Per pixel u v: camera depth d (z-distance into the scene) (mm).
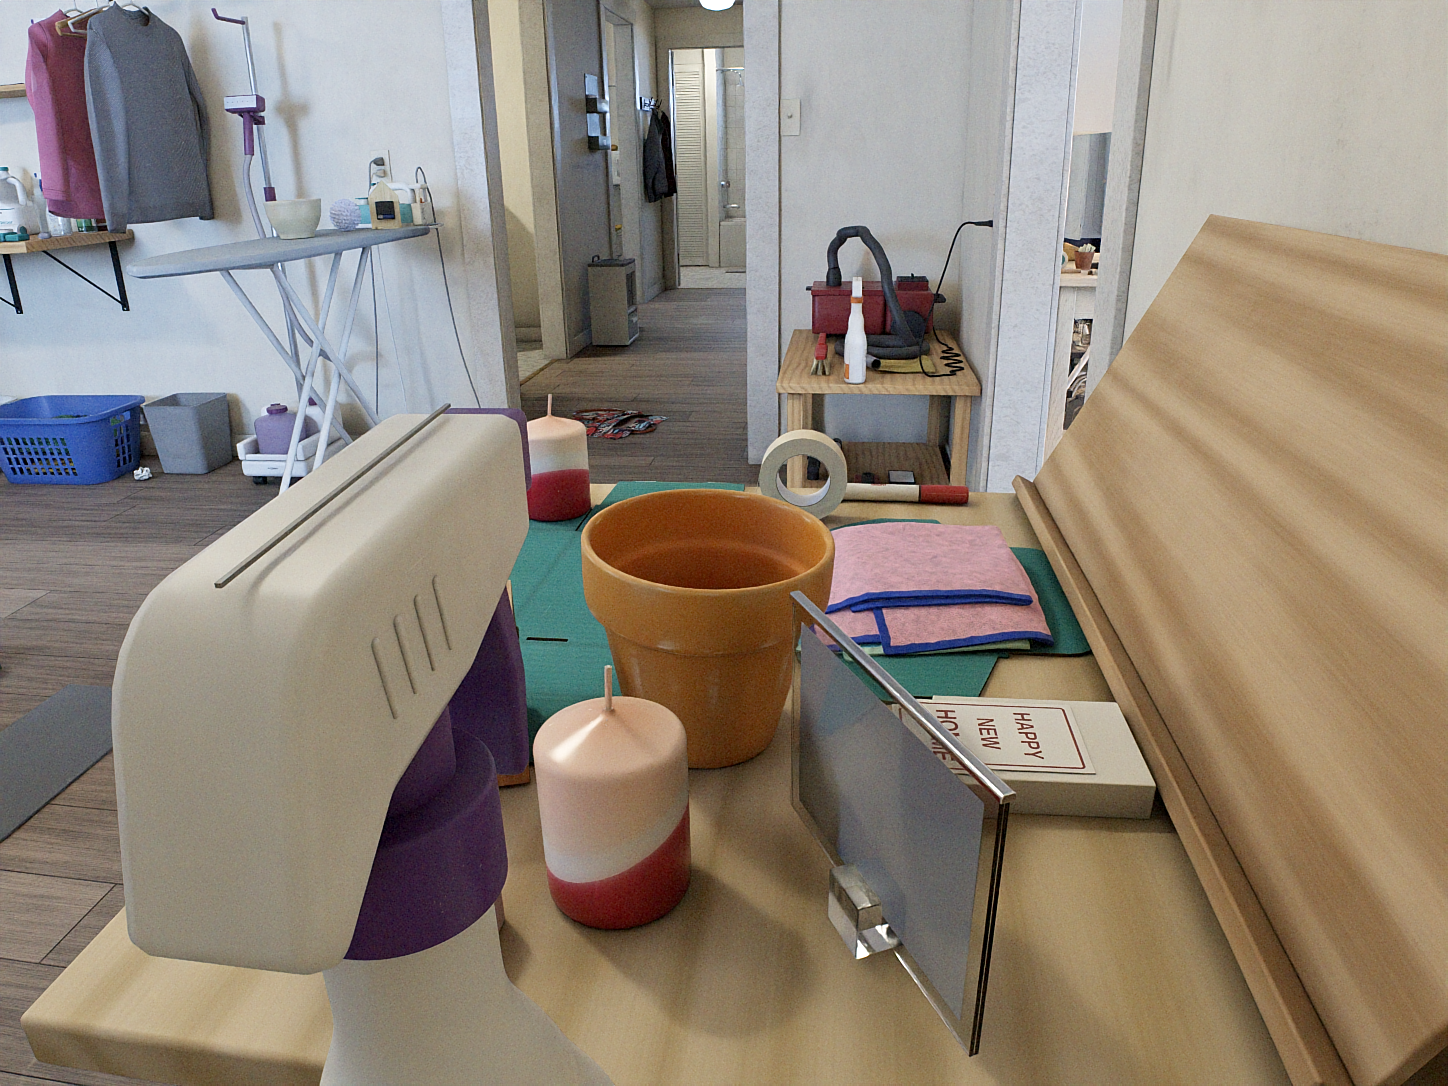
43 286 3756
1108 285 1336
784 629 509
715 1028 393
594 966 425
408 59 3288
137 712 100
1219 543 607
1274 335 665
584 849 428
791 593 469
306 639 100
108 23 2912
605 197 6448
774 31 3106
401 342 3661
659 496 603
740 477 3504
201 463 3664
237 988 413
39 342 3847
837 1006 402
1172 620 616
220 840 100
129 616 2503
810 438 904
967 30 3051
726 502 611
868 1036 387
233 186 3520
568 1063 175
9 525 3186
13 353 3879
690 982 416
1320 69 756
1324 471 538
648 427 4179
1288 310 663
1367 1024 346
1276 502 569
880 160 3226
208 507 3314
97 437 3529
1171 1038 380
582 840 426
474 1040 147
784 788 546
